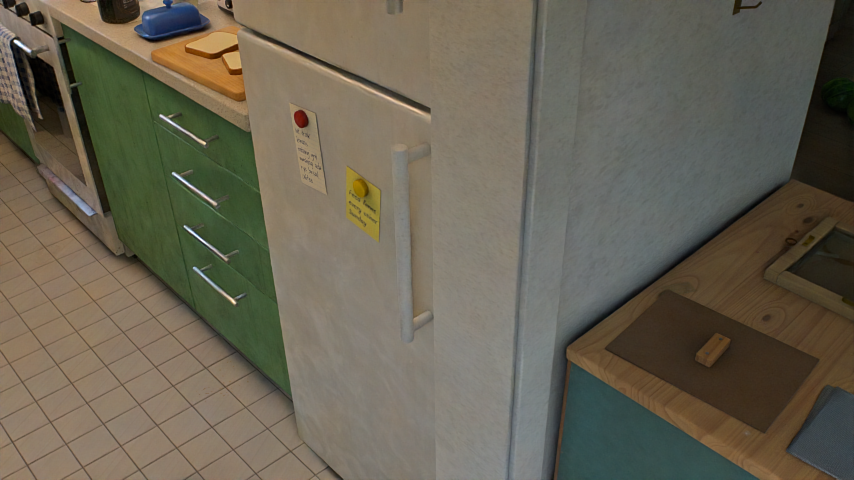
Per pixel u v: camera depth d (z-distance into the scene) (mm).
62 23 2162
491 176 963
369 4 1092
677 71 1076
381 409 1568
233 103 1561
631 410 1111
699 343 1144
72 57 2210
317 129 1322
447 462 1336
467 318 1121
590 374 1145
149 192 2169
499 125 917
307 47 1248
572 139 940
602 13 902
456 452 1299
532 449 1218
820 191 1486
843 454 965
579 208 1045
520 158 913
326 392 1736
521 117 885
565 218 1003
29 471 1955
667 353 1128
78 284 2588
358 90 1194
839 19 4175
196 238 1912
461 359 1175
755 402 1046
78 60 2181
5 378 2228
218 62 1685
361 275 1412
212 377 2224
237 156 1664
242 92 1559
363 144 1241
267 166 1513
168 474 1946
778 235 1369
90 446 2021
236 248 1867
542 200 950
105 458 1988
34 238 2811
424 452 1506
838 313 1193
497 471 1228
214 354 2301
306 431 1922
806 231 1378
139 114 1992
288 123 1388
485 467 1250
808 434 992
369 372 1542
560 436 1259
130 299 2516
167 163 1981
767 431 1009
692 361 1113
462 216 1036
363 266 1393
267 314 1887
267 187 1549
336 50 1194
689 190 1257
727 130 1265
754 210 1435
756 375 1088
